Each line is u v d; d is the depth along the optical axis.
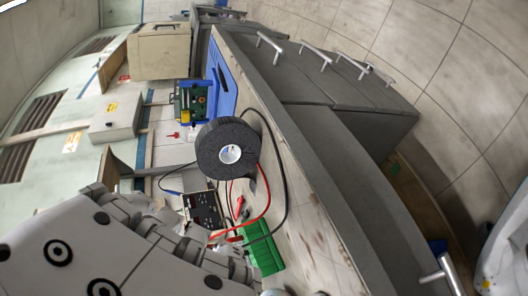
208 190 0.633
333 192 0.163
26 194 0.406
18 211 0.313
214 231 0.541
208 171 0.226
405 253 0.147
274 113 0.222
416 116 0.560
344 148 0.238
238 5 2.682
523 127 0.230
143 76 1.269
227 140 0.216
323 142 0.233
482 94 0.389
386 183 0.214
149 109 1.203
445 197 0.591
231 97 0.338
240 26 1.332
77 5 1.272
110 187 0.608
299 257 0.187
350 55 0.999
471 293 0.282
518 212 0.158
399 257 0.142
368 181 0.207
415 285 0.121
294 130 0.210
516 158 0.271
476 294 0.258
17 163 0.466
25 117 0.681
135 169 0.863
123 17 2.614
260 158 0.251
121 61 1.541
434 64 0.564
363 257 0.124
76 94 1.057
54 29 0.952
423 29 0.552
